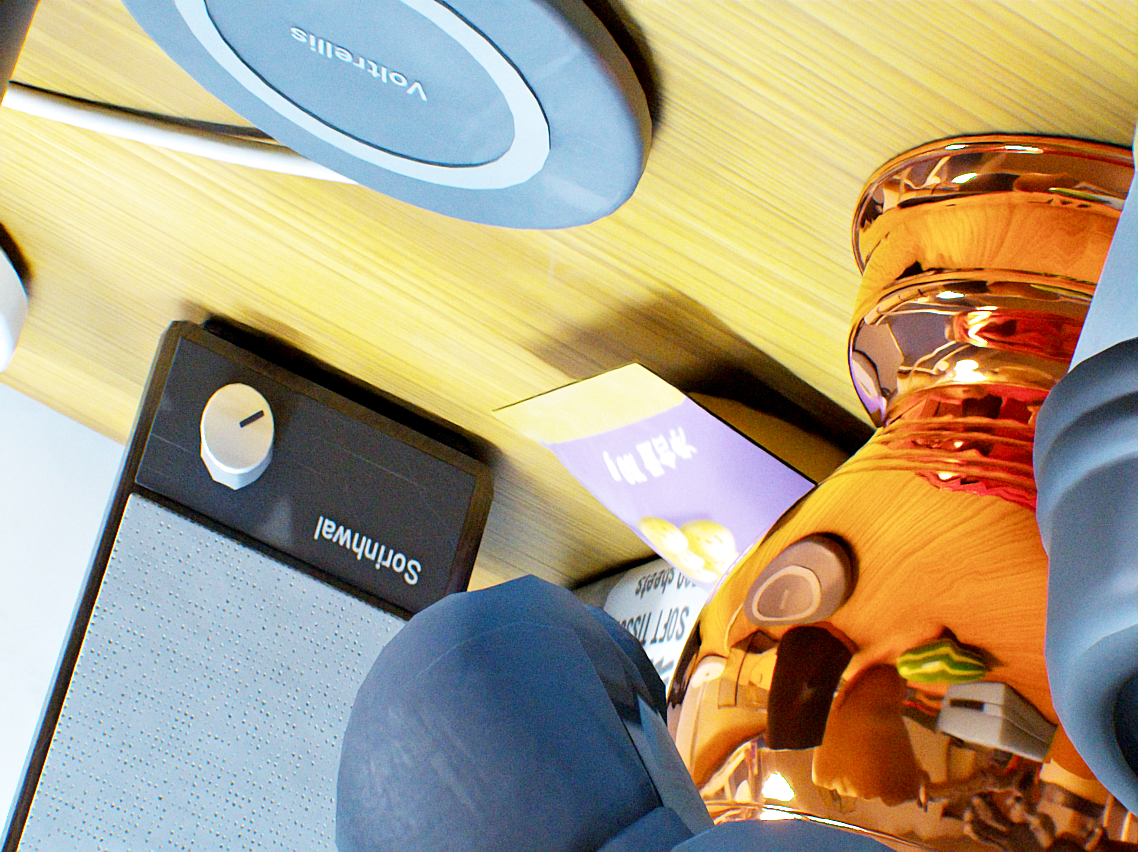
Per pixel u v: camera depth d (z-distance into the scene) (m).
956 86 0.356
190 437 0.566
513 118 0.397
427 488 0.572
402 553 0.568
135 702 0.551
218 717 0.553
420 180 0.434
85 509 0.725
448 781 0.110
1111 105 0.345
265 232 0.518
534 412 0.501
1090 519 0.164
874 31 0.352
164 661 0.554
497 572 0.675
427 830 0.110
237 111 0.439
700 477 0.473
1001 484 0.345
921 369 0.376
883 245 0.386
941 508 0.343
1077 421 0.166
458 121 0.406
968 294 0.362
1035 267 0.356
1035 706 0.321
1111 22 0.327
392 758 0.113
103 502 0.727
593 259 0.463
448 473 0.574
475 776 0.109
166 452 0.564
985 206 0.365
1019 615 0.327
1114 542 0.160
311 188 0.487
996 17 0.337
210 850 0.547
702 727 0.354
